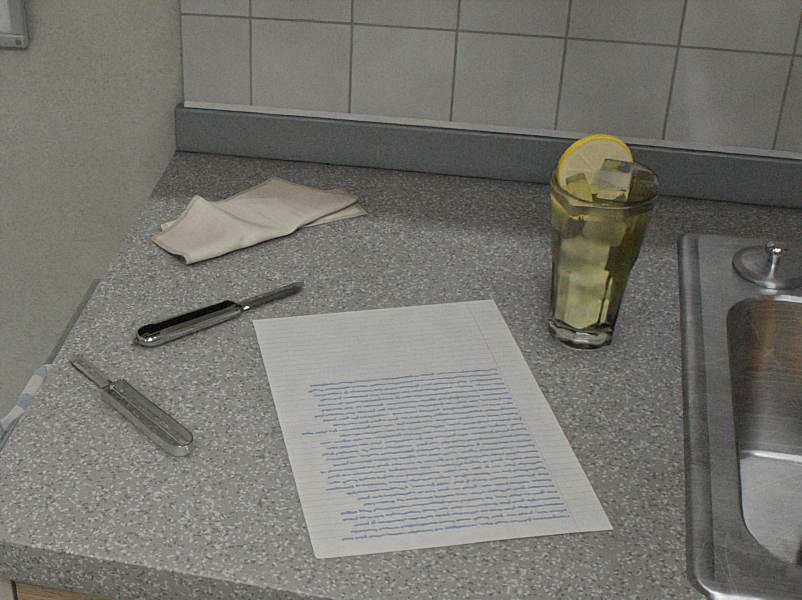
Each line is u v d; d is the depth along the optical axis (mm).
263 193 1360
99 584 981
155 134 1469
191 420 1082
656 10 1211
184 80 1410
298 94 1377
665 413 1040
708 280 1177
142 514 998
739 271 1176
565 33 1251
